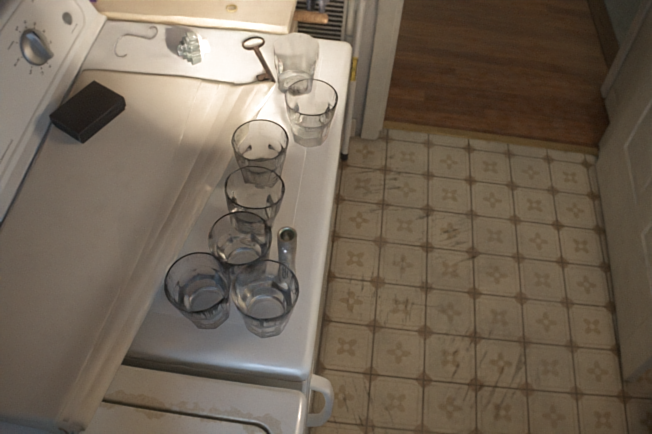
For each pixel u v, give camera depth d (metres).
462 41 2.704
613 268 1.997
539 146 2.347
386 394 1.744
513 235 2.096
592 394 1.766
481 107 2.459
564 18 2.871
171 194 0.952
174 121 1.048
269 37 1.216
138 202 0.946
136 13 1.246
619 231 1.992
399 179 2.213
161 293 0.870
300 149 1.044
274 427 0.768
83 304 0.832
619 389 1.778
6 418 0.732
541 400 1.751
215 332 0.841
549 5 2.927
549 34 2.784
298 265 0.912
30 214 0.918
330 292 1.930
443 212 2.137
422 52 2.640
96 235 0.904
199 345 0.828
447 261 2.020
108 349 0.783
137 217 0.928
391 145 2.308
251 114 1.056
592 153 2.344
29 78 1.024
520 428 1.699
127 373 0.798
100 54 1.165
